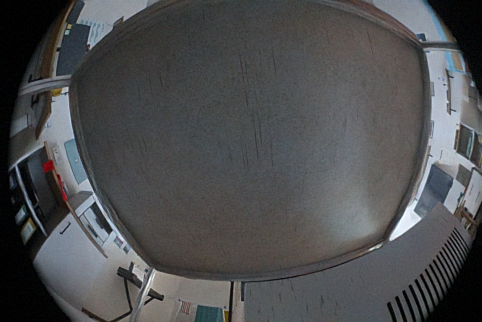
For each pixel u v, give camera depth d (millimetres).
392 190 483
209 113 371
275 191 462
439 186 818
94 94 317
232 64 322
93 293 358
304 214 505
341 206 497
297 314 59
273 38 292
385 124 368
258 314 64
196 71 326
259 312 66
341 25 253
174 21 257
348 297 58
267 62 319
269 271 687
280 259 630
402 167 435
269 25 276
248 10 256
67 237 291
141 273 1109
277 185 454
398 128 369
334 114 367
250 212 496
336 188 463
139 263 1253
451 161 588
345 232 569
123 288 788
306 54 306
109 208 508
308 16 254
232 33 287
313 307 61
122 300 656
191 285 1930
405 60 251
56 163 450
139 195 481
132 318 277
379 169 436
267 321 58
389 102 335
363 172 440
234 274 688
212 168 432
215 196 471
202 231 542
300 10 248
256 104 363
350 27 250
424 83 257
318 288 75
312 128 384
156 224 542
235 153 414
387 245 83
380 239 640
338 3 196
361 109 355
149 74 319
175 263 683
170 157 418
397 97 323
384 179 455
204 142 401
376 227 585
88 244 448
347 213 516
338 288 69
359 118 367
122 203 506
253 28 281
